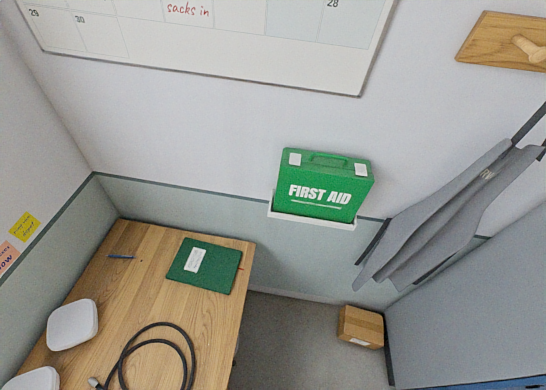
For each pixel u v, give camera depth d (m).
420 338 1.276
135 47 0.639
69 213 0.974
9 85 0.697
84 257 1.093
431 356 1.178
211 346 0.939
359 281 1.203
